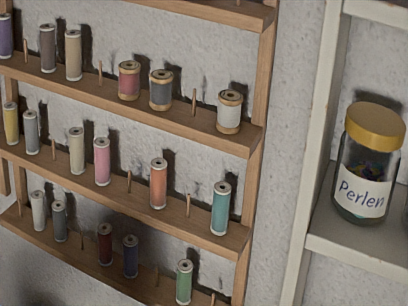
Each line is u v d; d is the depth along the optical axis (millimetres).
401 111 539
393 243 473
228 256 626
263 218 673
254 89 594
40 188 865
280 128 617
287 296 512
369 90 549
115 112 629
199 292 742
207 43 622
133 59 680
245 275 697
